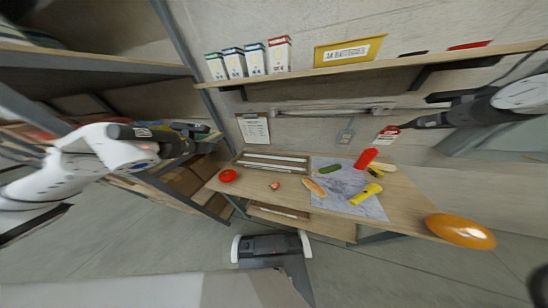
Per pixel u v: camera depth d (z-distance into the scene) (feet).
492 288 2.228
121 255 3.235
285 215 3.105
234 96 2.213
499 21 1.006
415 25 1.130
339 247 2.970
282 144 2.816
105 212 4.539
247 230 3.515
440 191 2.579
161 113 3.182
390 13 1.119
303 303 0.235
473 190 2.332
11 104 0.771
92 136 0.618
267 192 1.749
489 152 1.498
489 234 0.880
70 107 4.372
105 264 3.088
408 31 1.166
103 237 3.708
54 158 0.610
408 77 1.405
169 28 1.543
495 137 1.339
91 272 2.968
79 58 0.977
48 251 3.490
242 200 4.468
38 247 3.615
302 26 1.330
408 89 1.471
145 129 0.684
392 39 1.229
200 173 2.907
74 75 1.146
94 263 3.129
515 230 2.853
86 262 3.164
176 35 1.606
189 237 3.486
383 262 2.664
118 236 3.694
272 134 2.665
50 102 4.513
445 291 2.245
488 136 1.378
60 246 3.584
